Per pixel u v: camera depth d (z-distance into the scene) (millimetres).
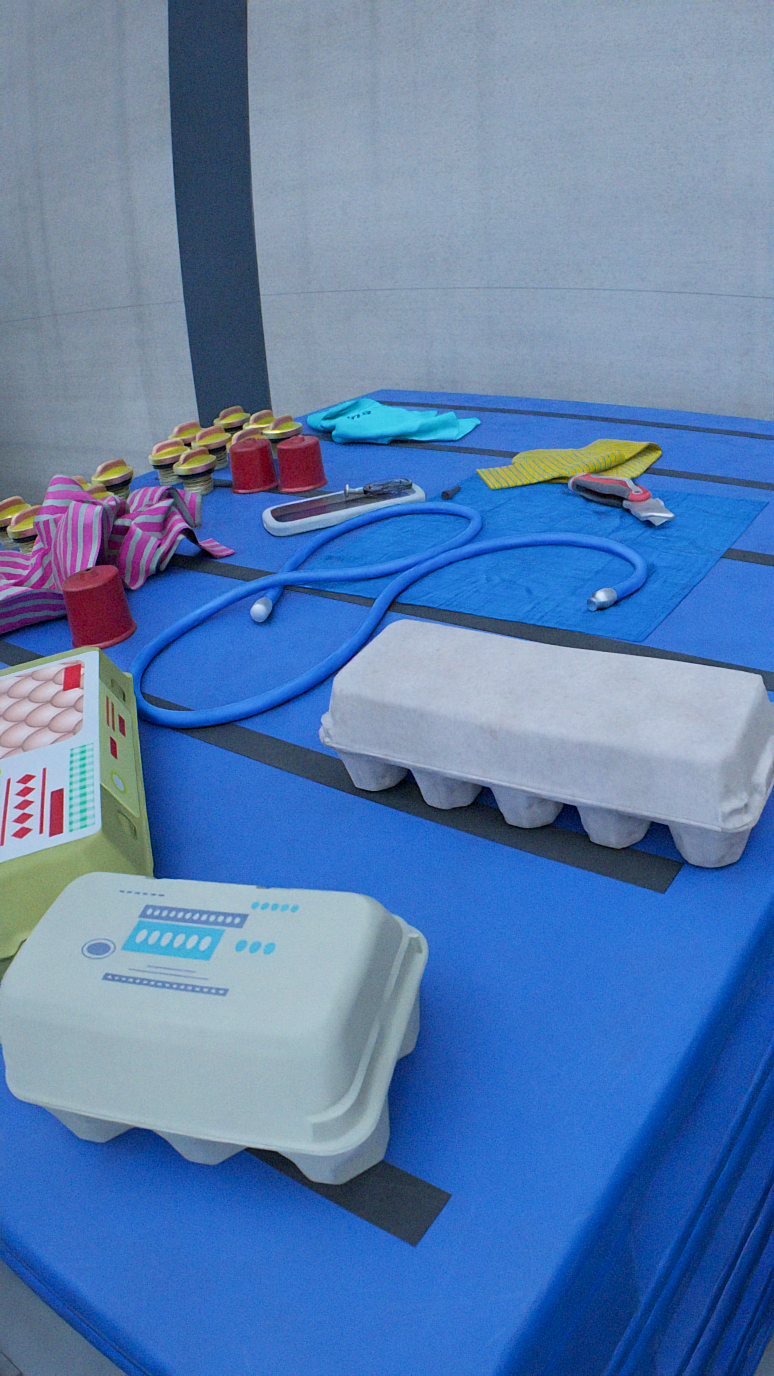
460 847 455
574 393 1394
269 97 1326
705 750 417
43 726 420
